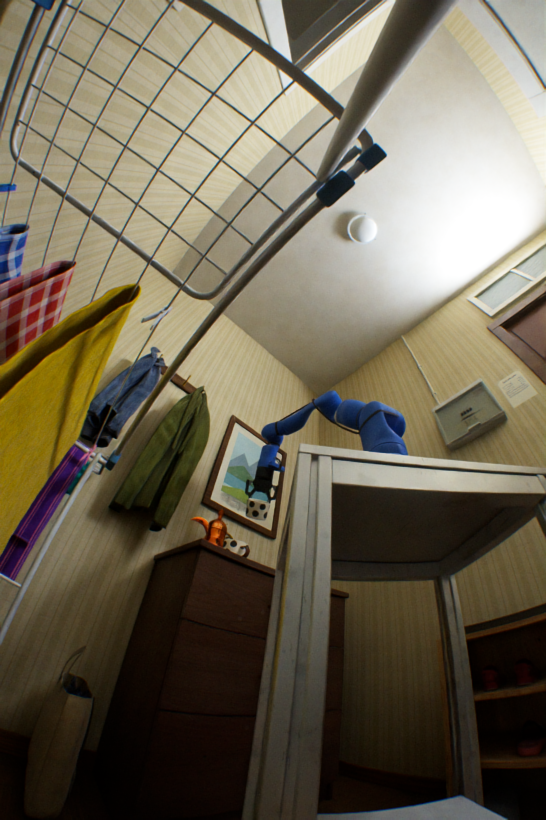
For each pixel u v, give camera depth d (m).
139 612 0.740
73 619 0.588
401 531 0.441
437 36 0.697
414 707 0.610
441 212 1.515
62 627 0.549
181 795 0.250
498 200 1.342
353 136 0.116
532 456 0.884
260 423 1.853
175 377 1.491
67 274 0.333
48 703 0.313
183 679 0.447
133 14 0.175
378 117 1.160
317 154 1.393
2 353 0.289
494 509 0.383
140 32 0.217
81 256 0.748
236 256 1.945
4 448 0.210
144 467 0.965
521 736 0.291
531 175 1.142
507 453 0.993
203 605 0.606
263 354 2.391
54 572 0.630
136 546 0.893
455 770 0.207
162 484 1.004
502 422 1.092
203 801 0.259
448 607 0.449
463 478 0.310
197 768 0.311
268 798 0.079
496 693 0.358
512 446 0.988
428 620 0.828
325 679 0.148
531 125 0.842
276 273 2.012
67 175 0.414
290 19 0.564
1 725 0.261
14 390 0.181
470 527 0.426
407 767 0.452
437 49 0.758
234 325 2.308
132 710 0.412
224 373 1.861
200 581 0.643
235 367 1.990
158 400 1.346
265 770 0.094
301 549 0.234
